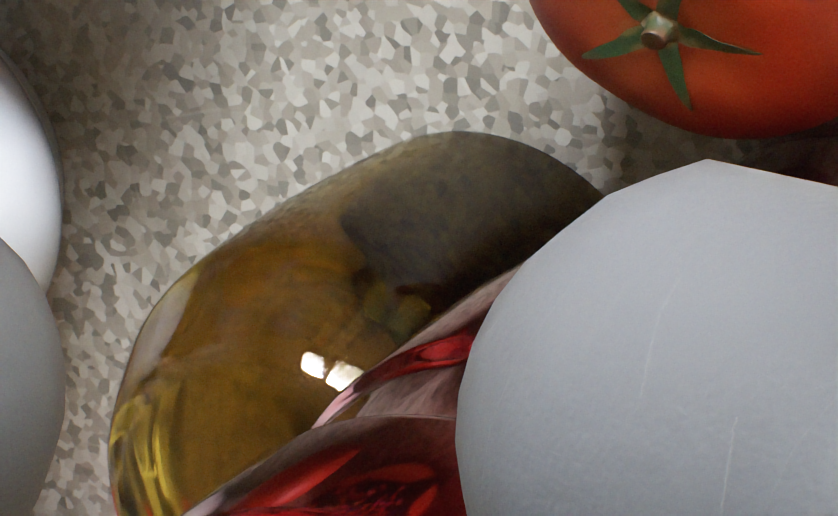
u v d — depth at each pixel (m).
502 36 0.403
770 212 0.092
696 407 0.087
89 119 0.457
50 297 0.479
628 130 0.398
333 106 0.427
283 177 0.438
